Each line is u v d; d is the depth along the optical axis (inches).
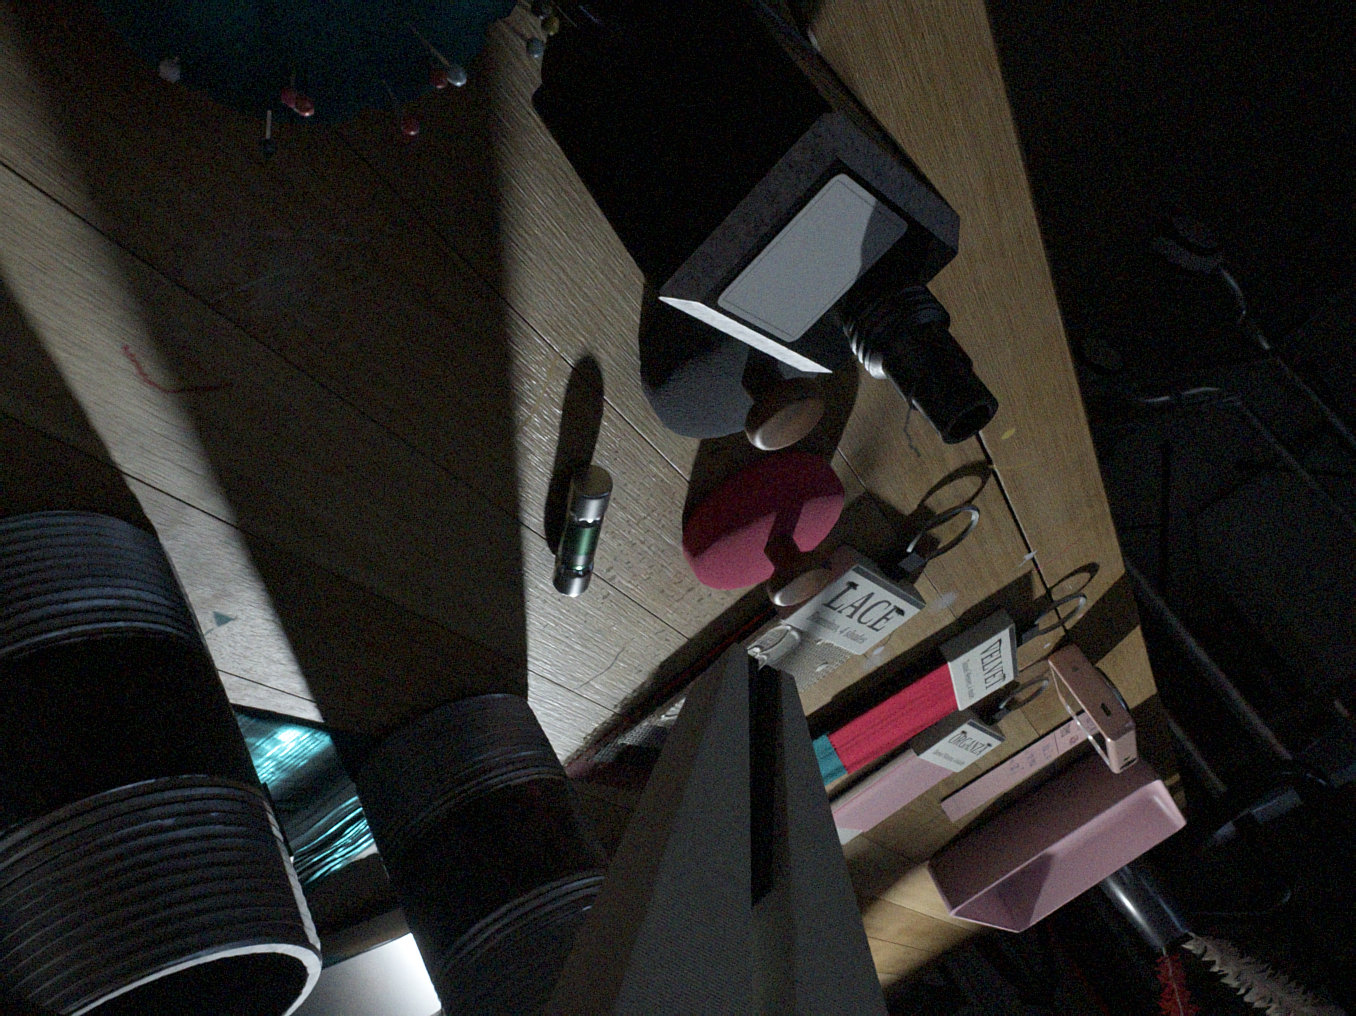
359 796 19.00
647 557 18.35
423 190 11.39
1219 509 148.32
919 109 13.74
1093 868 52.30
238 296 11.33
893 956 54.13
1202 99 85.43
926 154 14.38
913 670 27.29
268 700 16.49
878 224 10.05
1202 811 64.36
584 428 15.23
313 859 20.58
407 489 14.51
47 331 10.68
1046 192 85.02
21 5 8.63
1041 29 72.45
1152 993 240.33
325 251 11.39
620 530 17.42
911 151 14.21
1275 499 146.43
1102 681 30.59
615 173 10.17
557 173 11.98
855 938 5.10
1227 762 72.66
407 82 8.42
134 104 9.54
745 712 5.78
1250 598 150.37
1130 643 34.14
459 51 8.46
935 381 10.22
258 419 12.58
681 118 9.87
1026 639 28.63
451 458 14.46
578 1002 4.56
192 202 10.40
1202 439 132.89
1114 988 224.55
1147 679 38.05
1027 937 251.27
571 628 18.89
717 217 9.51
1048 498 23.80
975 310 17.44
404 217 11.52
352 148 10.74
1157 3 75.60
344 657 16.56
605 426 15.40
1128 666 35.88
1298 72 88.48
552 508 16.21
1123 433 122.11
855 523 20.75
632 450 16.07
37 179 9.63
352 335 12.31
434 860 17.62
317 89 8.11
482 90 10.89
